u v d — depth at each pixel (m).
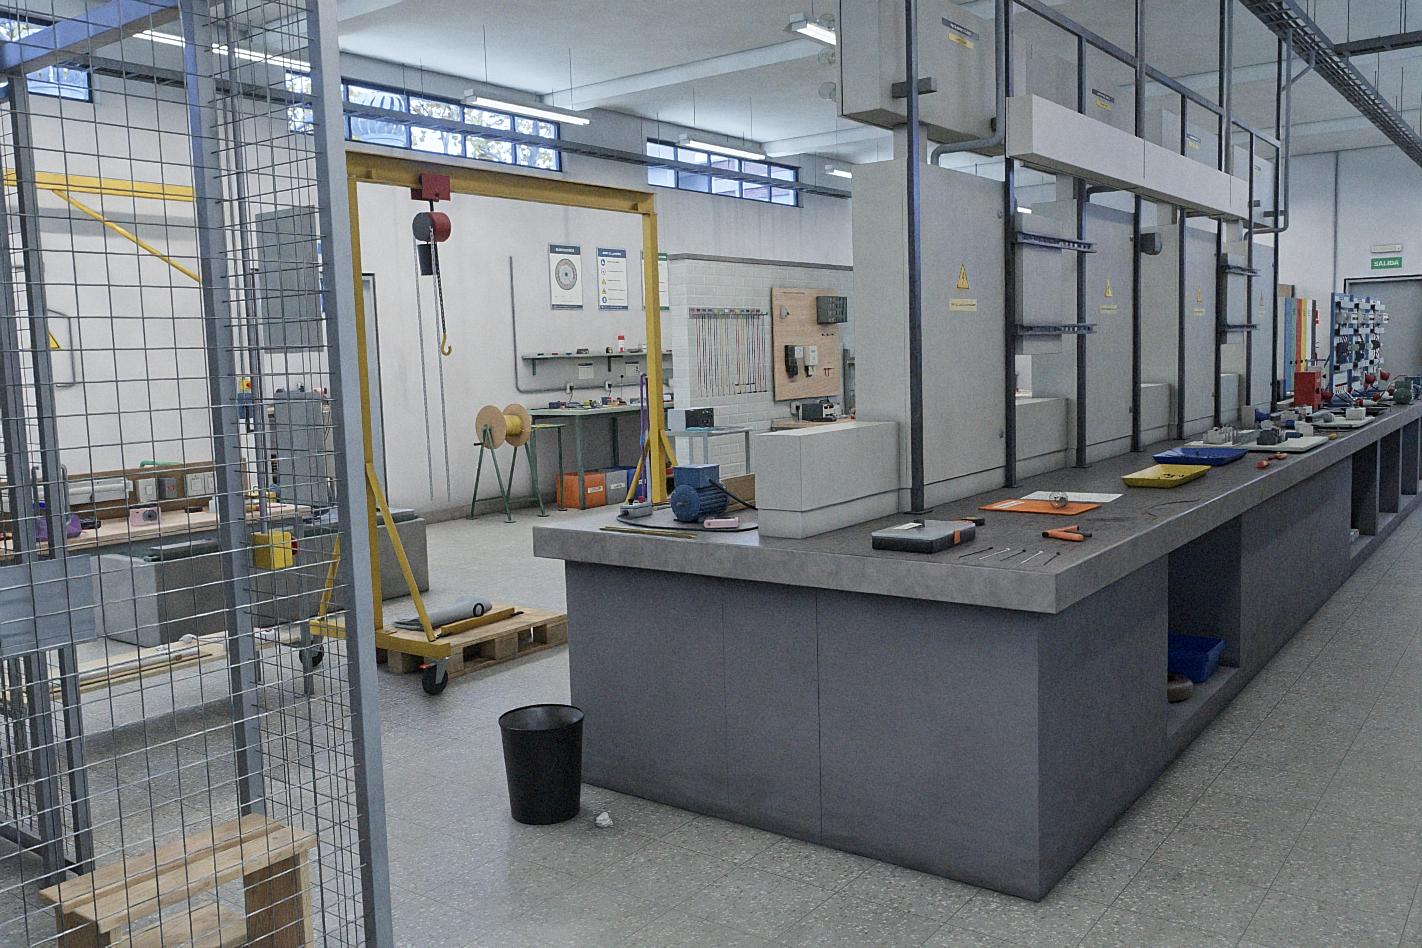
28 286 3.001
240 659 2.474
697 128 12.743
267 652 5.704
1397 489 8.288
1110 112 5.437
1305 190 15.973
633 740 3.677
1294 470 4.938
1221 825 3.343
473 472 10.387
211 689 5.080
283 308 2.290
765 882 3.074
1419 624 5.549
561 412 10.569
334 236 2.148
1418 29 9.495
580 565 3.740
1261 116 13.072
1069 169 4.510
